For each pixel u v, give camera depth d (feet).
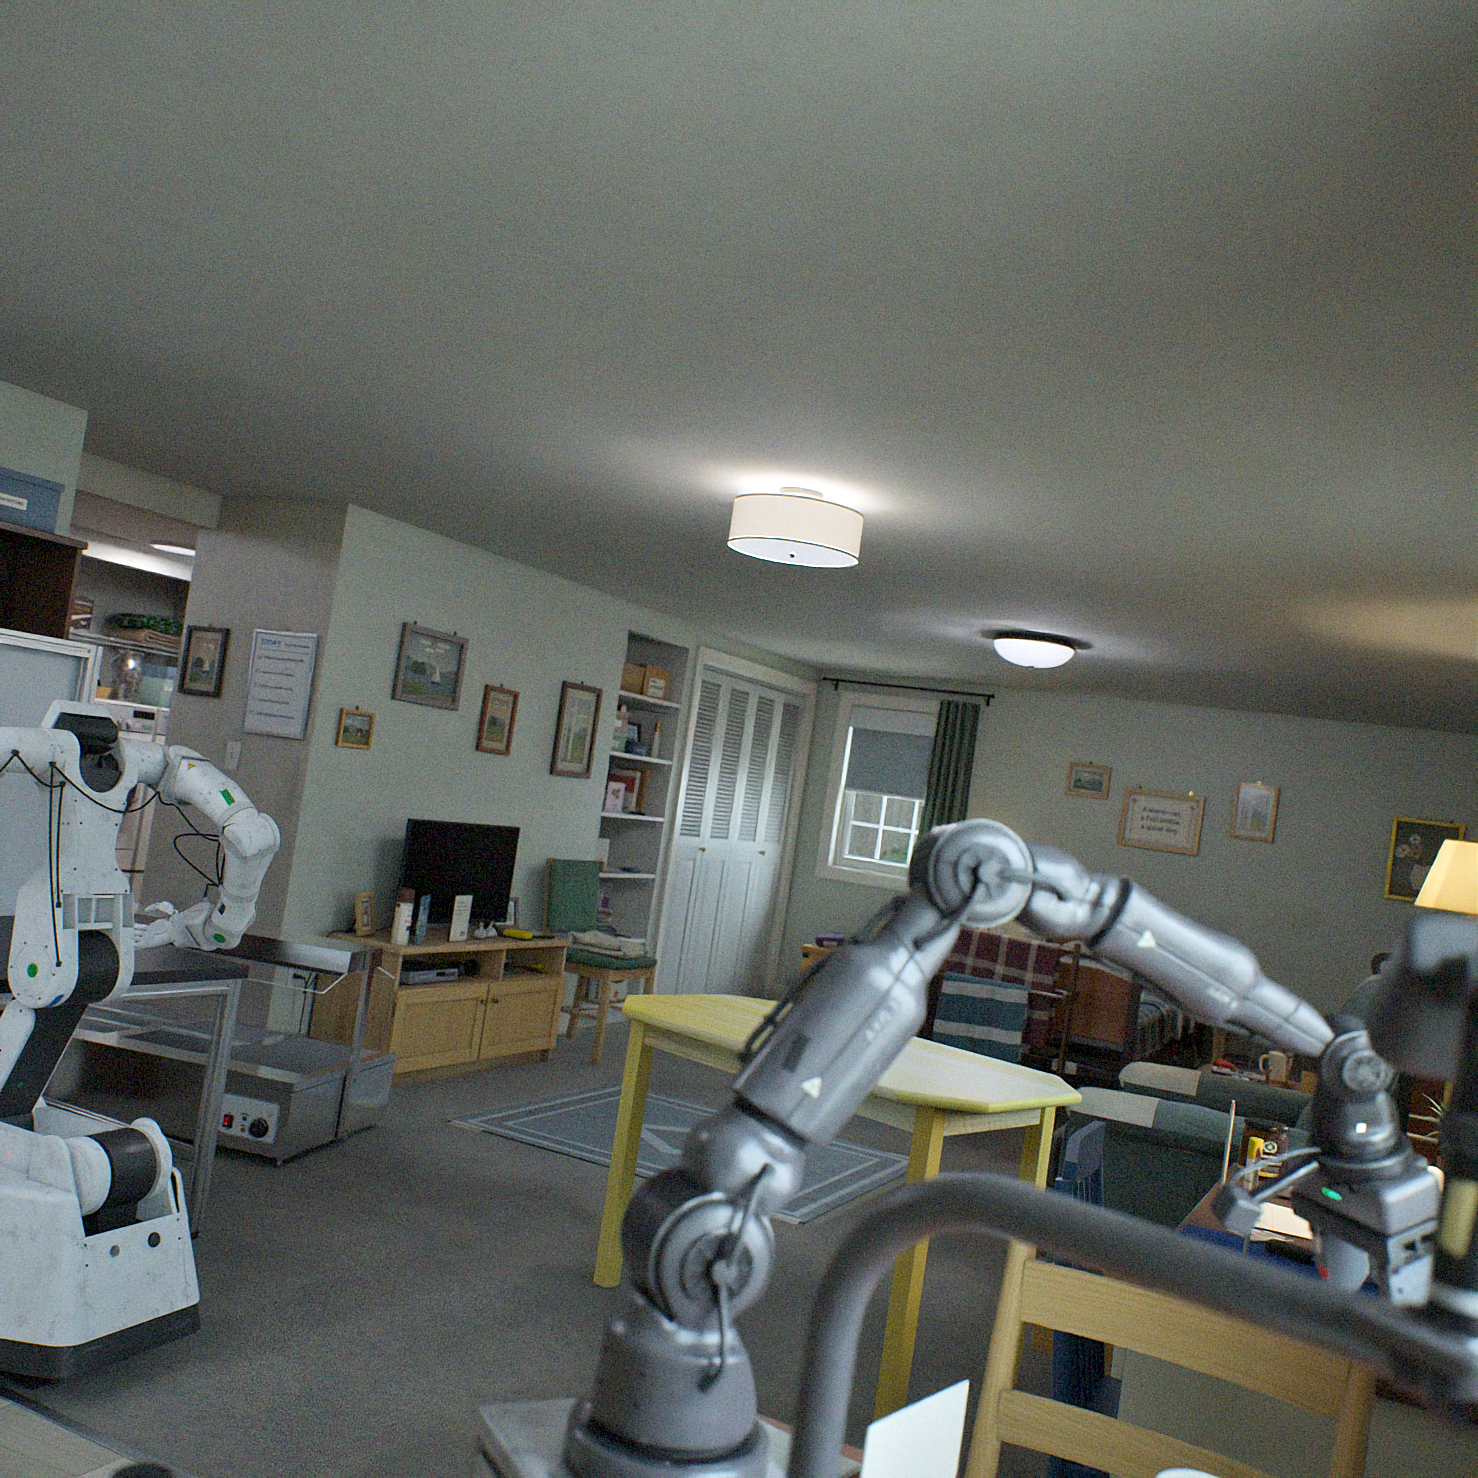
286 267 9.427
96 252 9.696
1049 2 5.171
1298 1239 7.957
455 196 7.796
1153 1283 2.042
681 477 14.143
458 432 13.586
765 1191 3.017
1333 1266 3.520
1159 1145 13.571
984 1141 20.829
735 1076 3.136
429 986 19.129
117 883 10.350
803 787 31.991
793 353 9.684
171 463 17.633
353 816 19.408
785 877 31.749
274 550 19.152
